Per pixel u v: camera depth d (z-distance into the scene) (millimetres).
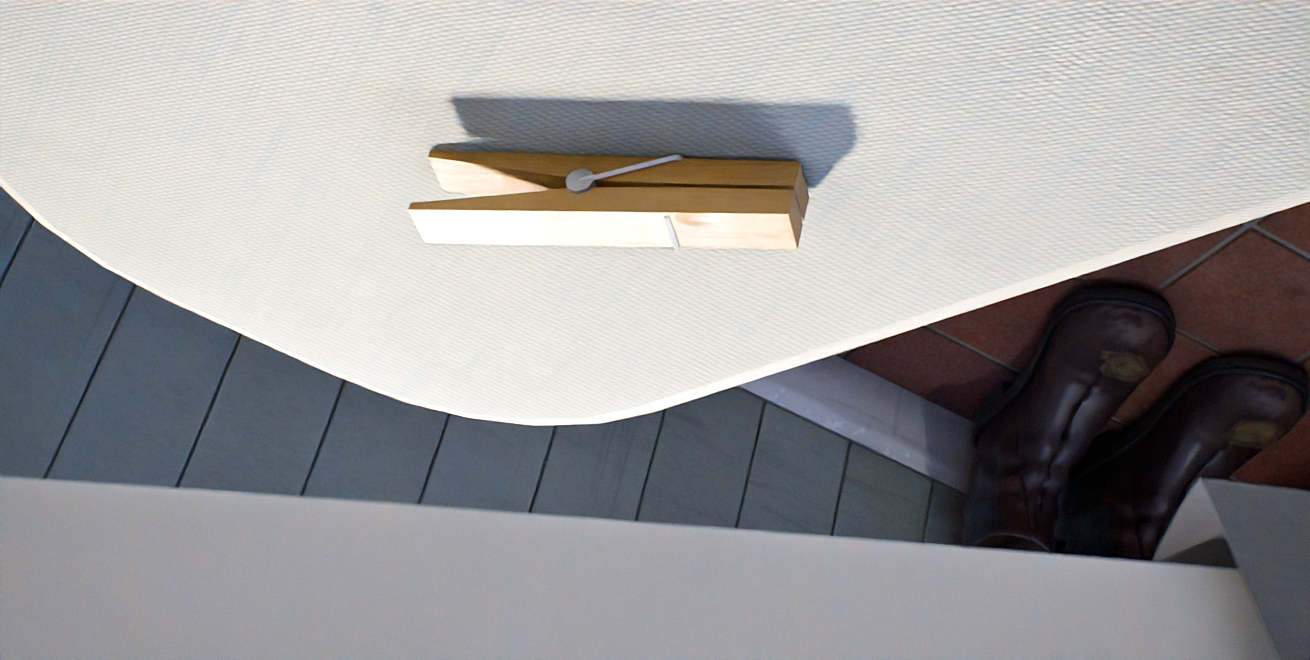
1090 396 1820
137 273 447
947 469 1968
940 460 1967
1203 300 1773
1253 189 345
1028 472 1835
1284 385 1797
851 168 364
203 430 1642
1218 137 337
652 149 372
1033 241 369
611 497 1791
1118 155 346
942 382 1963
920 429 1972
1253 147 337
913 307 394
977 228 370
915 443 1962
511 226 376
